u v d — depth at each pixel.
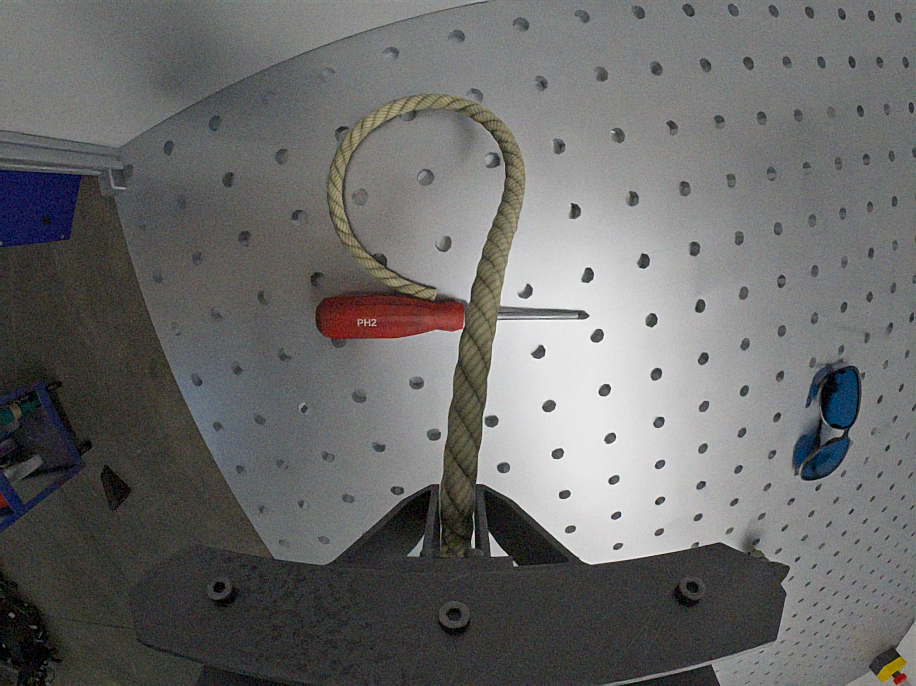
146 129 0.248
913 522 0.410
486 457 0.332
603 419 0.324
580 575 0.055
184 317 0.296
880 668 0.556
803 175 0.264
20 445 1.175
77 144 0.207
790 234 0.279
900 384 0.327
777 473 0.352
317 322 0.264
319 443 0.328
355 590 0.053
